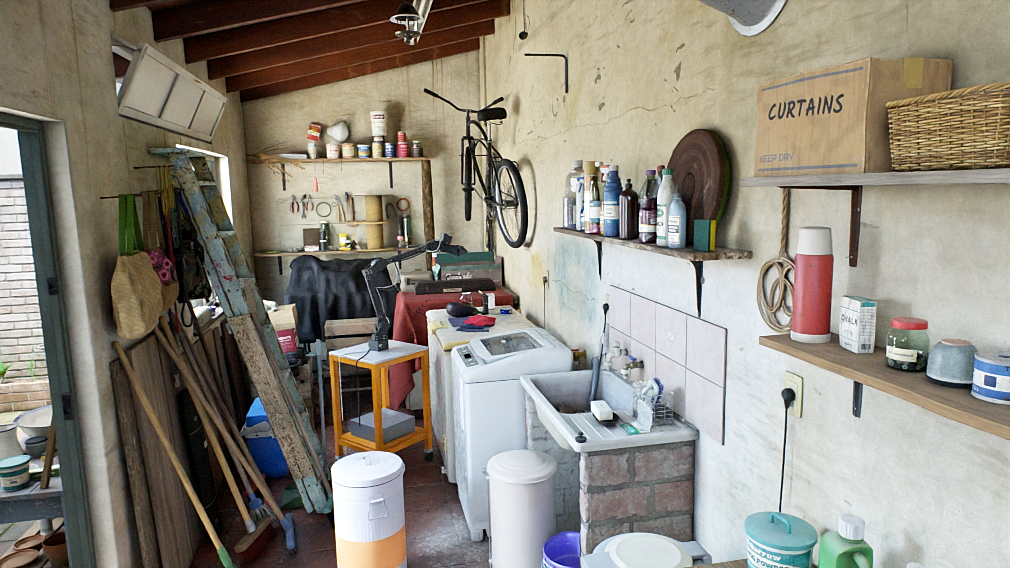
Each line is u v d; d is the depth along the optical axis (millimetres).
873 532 1568
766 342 1619
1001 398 1114
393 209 6181
